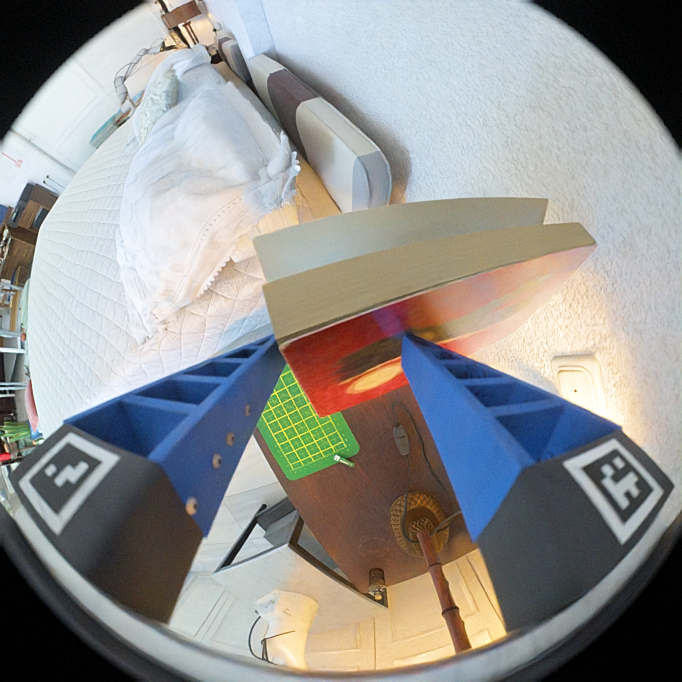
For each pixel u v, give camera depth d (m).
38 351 0.651
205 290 0.563
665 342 0.065
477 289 0.088
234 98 0.332
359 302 0.071
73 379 0.602
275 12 0.174
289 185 0.336
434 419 0.063
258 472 1.064
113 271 0.606
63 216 0.705
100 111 0.738
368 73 0.233
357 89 0.294
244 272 0.557
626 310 0.108
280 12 0.169
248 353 0.083
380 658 0.296
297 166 0.308
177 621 0.484
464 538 0.451
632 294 0.096
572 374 0.202
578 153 0.084
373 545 0.468
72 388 0.601
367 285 0.074
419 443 0.479
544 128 0.098
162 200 0.288
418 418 0.482
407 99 0.224
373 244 0.113
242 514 1.055
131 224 0.335
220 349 0.864
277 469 0.495
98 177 0.684
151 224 0.305
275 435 0.497
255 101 0.627
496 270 0.079
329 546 0.475
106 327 0.594
